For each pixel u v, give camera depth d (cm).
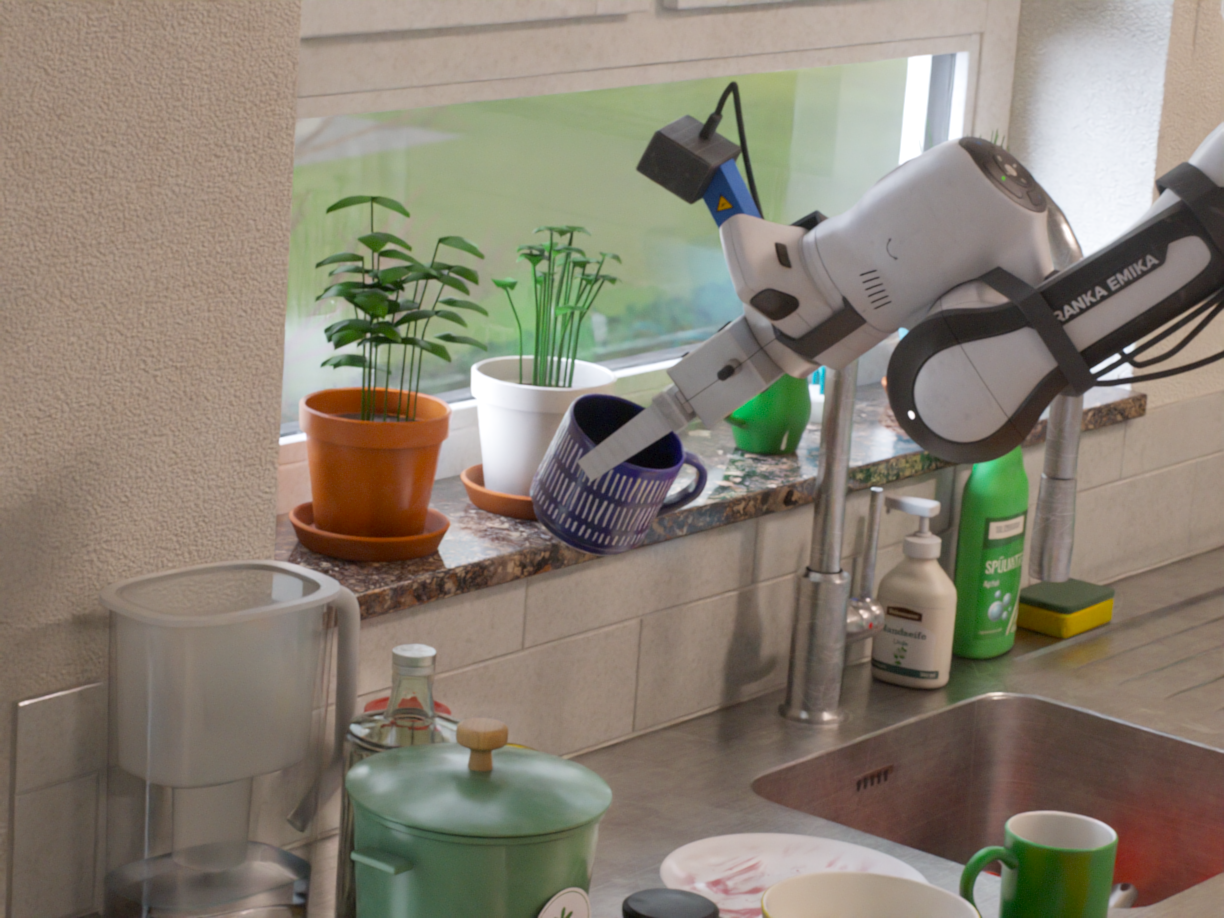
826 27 324.8
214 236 244.2
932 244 227.2
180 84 238.7
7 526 234.7
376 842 226.8
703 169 232.1
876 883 246.9
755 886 260.2
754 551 302.3
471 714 276.3
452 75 285.9
